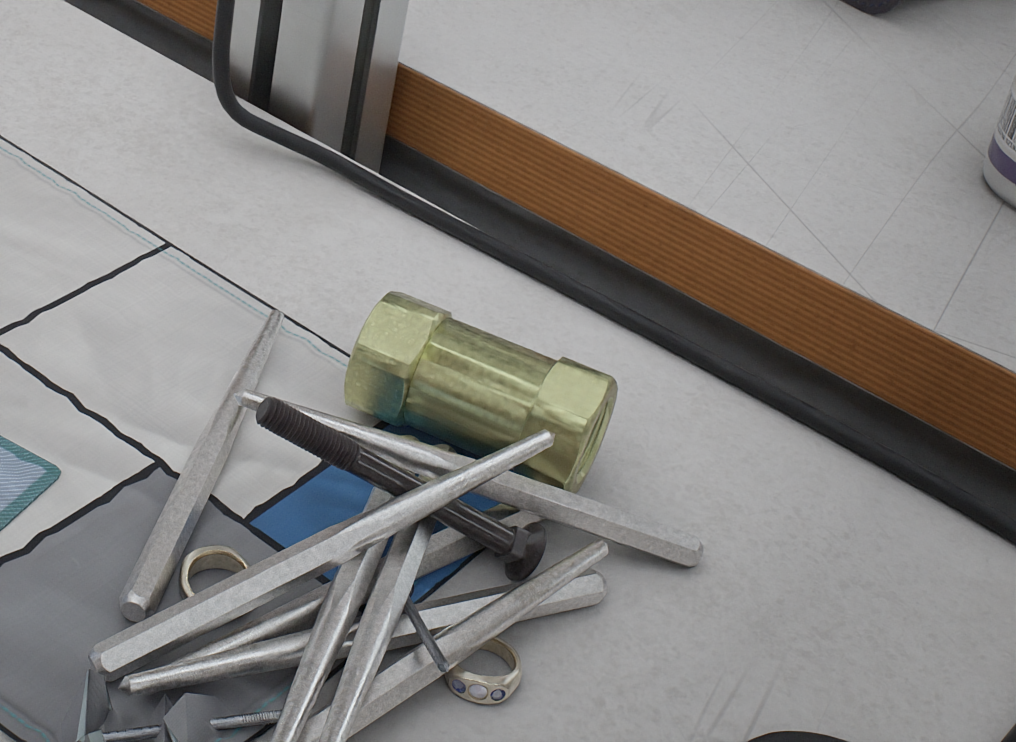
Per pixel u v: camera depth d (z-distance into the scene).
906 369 0.702
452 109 0.814
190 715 0.481
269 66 0.804
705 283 0.752
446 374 0.578
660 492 0.594
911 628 0.553
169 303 0.651
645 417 0.626
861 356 0.713
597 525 0.557
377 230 0.708
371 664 0.483
